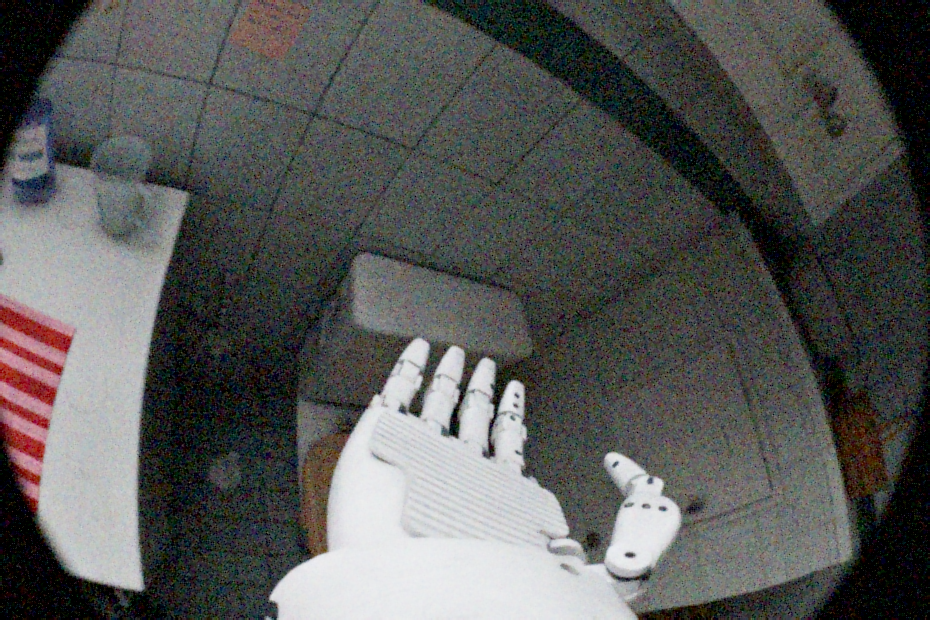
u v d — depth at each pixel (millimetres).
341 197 647
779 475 598
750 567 575
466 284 857
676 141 622
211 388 1168
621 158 650
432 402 195
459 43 453
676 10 235
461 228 755
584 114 568
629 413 931
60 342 319
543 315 1080
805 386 597
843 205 460
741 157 658
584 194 721
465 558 56
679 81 516
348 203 661
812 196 441
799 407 601
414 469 113
